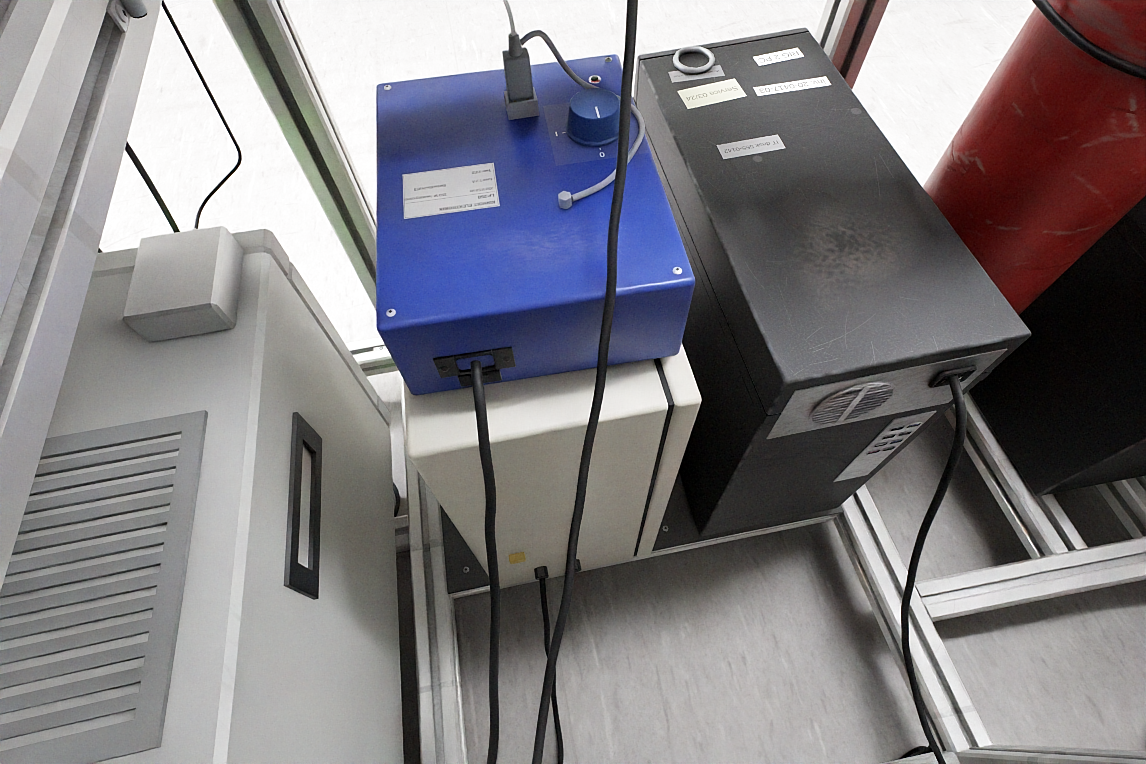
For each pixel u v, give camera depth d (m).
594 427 0.361
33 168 0.207
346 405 0.681
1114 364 0.658
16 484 0.177
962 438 0.476
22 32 0.229
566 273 0.356
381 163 0.411
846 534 0.812
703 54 0.633
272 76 0.554
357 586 0.609
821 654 0.836
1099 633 0.841
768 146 0.558
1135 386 0.640
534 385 0.419
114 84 0.262
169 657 0.367
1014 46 0.506
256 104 1.513
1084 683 0.811
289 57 0.541
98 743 0.346
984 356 0.458
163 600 0.384
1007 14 1.588
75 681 0.367
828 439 0.551
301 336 0.582
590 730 0.799
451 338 0.358
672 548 0.810
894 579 0.765
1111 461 0.696
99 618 0.381
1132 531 0.812
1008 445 0.820
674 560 0.907
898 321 0.454
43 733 0.354
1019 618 0.853
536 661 0.843
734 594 0.879
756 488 0.638
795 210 0.516
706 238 0.534
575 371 0.424
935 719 0.686
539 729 0.366
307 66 0.577
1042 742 0.779
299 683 0.449
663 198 0.385
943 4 1.624
